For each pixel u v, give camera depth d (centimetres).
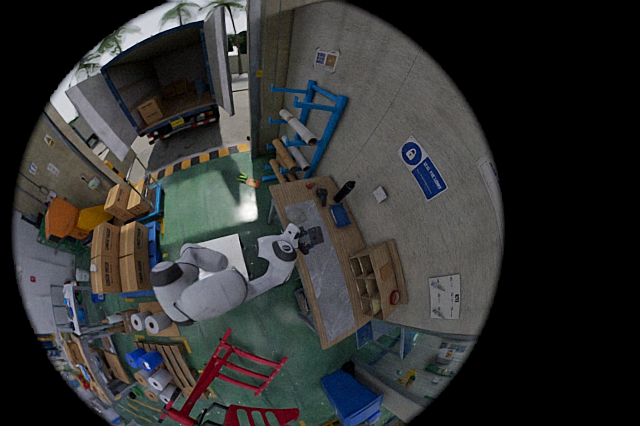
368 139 56.3
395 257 59.0
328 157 104.4
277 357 120.1
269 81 94.8
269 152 220.0
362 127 55.4
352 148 73.4
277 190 103.9
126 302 132.1
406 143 32.0
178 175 207.7
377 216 72.3
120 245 119.7
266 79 91.7
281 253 43.7
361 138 61.2
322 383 90.9
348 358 110.2
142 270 124.2
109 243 103.1
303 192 103.9
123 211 135.0
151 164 224.0
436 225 27.8
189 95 209.8
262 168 209.7
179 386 81.5
